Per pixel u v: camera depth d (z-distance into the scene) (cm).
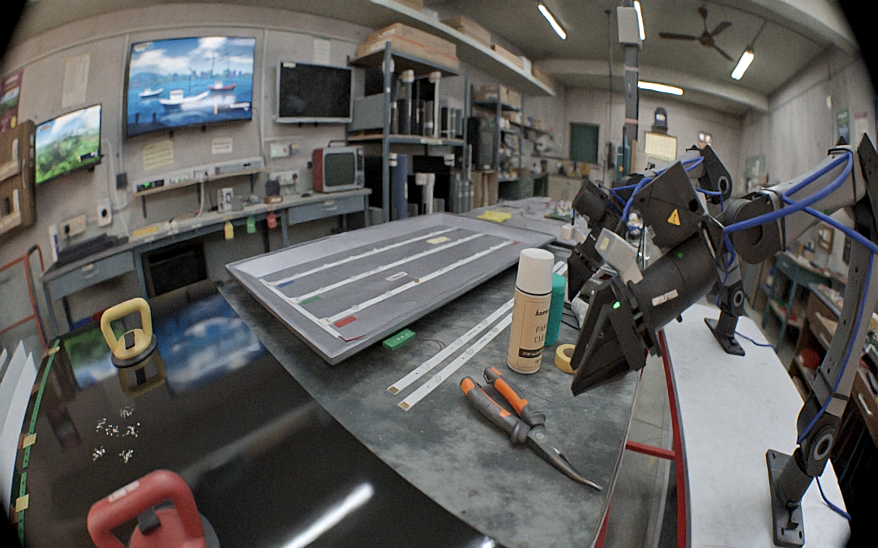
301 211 214.1
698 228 26.0
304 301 66.4
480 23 396.0
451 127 319.0
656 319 28.3
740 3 128.6
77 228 107.0
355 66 263.4
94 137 98.9
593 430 37.8
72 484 14.1
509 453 35.6
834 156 11.2
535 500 29.3
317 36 225.2
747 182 394.1
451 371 50.6
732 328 58.0
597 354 31.4
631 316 27.4
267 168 201.7
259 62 193.8
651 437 128.3
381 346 56.8
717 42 224.1
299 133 240.1
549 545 24.2
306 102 222.7
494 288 82.2
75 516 11.4
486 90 399.0
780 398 36.3
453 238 117.1
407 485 28.3
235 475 25.9
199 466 25.5
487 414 39.6
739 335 60.8
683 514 27.3
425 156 337.9
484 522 27.4
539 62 539.7
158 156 151.9
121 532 14.2
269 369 43.1
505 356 54.7
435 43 269.7
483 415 41.8
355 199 250.5
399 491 27.6
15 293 63.2
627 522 90.6
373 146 306.1
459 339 59.4
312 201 217.6
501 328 63.3
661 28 266.8
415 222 129.9
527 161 601.3
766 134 292.4
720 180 50.6
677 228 26.3
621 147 72.6
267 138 217.2
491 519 27.6
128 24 99.4
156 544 14.0
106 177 121.9
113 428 24.7
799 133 173.2
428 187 309.5
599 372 31.1
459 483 31.9
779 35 120.2
